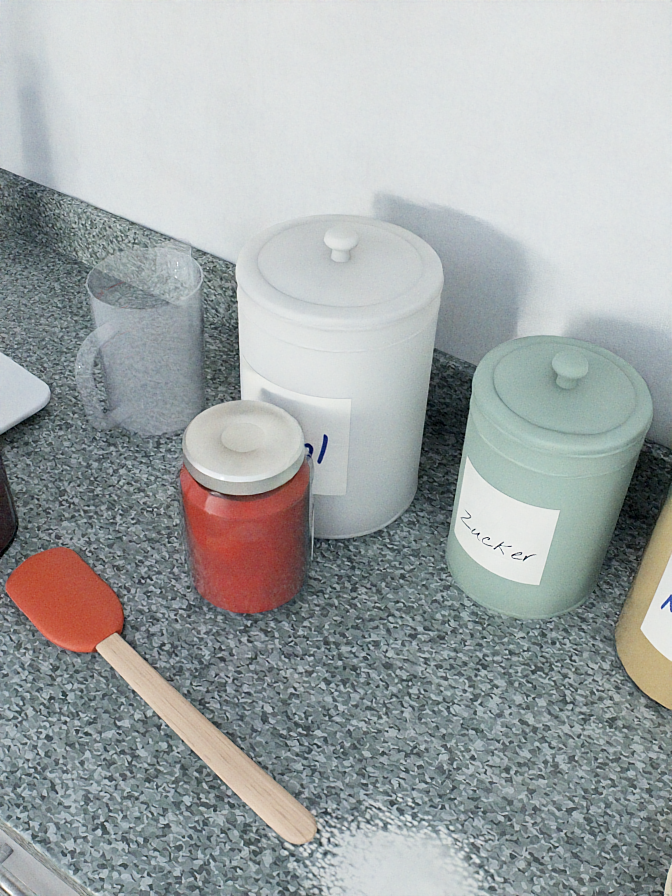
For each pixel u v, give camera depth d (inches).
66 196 32.81
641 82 20.12
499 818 18.46
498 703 20.74
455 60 22.26
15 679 19.79
